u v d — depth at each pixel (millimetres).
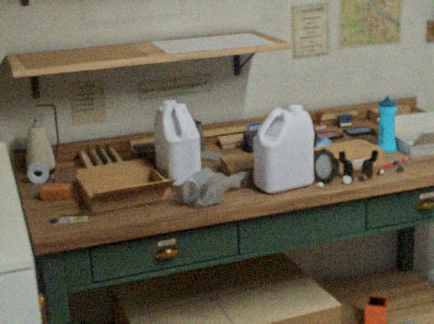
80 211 2291
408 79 3214
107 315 3045
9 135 2716
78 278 2195
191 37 2836
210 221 2243
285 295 2730
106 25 2724
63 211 2297
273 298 2713
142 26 2769
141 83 2824
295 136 2322
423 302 3104
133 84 2817
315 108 3103
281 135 2302
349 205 2442
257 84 2986
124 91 2813
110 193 2237
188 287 2822
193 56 2517
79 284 2201
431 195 2540
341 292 3215
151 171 2510
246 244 2353
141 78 2821
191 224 2225
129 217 2228
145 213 2252
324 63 3060
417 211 2540
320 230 2431
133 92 2826
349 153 2543
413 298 3139
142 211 2269
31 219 2246
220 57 2903
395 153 2698
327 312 2635
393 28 3120
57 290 2173
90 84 2761
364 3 3043
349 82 3122
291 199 2316
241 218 2275
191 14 2818
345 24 3041
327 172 2424
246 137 2791
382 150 2562
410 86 3227
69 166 2717
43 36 2661
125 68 2791
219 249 2325
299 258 3279
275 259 3018
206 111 2945
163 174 2496
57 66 2383
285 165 2332
